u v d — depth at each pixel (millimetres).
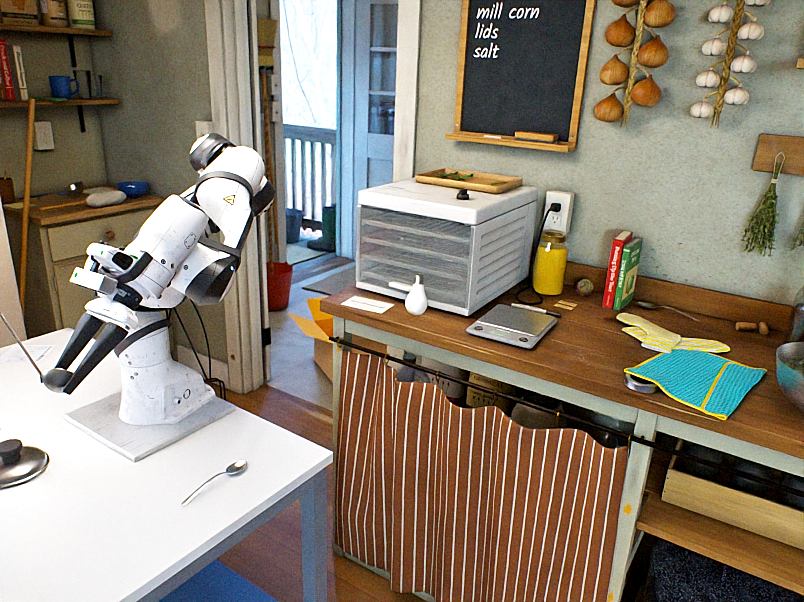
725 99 1512
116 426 1425
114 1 2752
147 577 1037
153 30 2666
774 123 1537
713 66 1520
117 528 1140
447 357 1593
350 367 1775
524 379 1486
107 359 1762
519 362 1428
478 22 1868
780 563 1326
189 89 2644
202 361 3106
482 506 1635
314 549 1438
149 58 2729
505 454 1500
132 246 1029
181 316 3126
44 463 1290
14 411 1493
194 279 1126
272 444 1407
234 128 2592
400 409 1629
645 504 1490
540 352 1461
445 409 1554
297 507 2269
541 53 1792
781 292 1630
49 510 1178
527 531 1554
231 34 2474
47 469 1292
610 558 1478
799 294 1609
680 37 1597
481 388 1527
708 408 1236
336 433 1897
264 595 1602
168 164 2856
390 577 1864
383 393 1727
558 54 1767
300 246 5424
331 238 5241
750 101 1552
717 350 1489
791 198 1561
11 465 1255
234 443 1405
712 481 1572
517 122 1887
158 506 1200
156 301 1307
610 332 1590
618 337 1562
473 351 1490
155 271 1025
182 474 1294
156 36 2666
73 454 1343
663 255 1768
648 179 1734
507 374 1508
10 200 2703
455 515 1638
